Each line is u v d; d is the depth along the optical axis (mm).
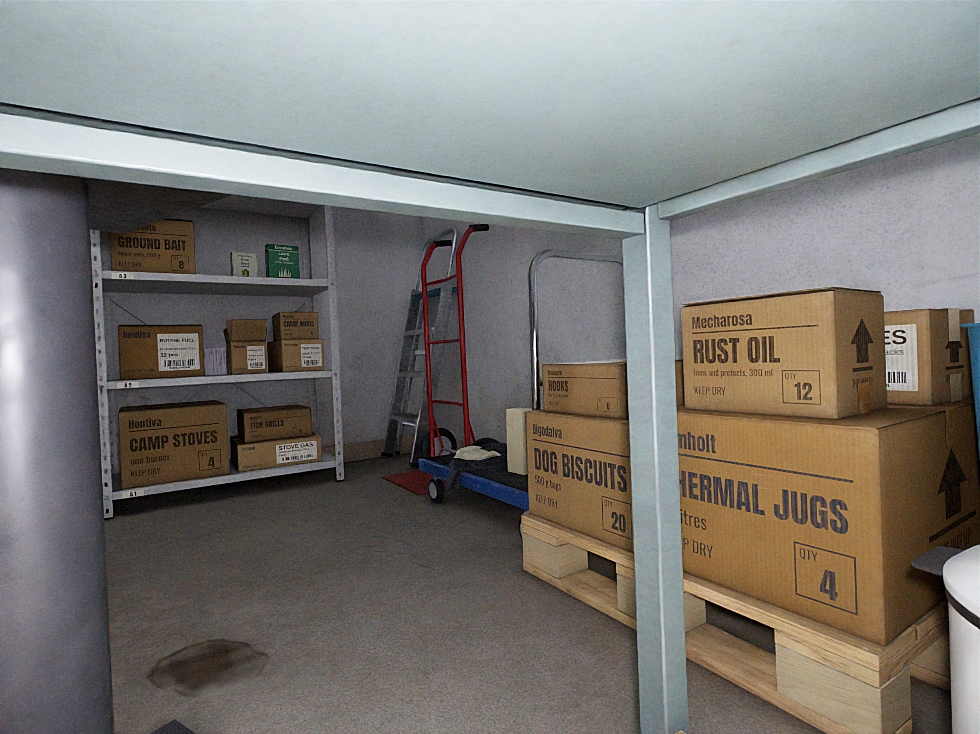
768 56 244
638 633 543
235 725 827
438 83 256
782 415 868
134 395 2419
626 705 836
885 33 229
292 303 2796
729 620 1081
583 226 474
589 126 312
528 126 309
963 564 450
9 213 445
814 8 210
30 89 247
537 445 1337
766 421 841
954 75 269
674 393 530
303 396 2820
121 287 2232
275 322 2532
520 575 1342
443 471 1900
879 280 1219
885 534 722
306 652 1026
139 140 294
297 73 242
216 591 1320
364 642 1054
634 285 529
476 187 413
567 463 1242
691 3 204
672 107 292
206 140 330
